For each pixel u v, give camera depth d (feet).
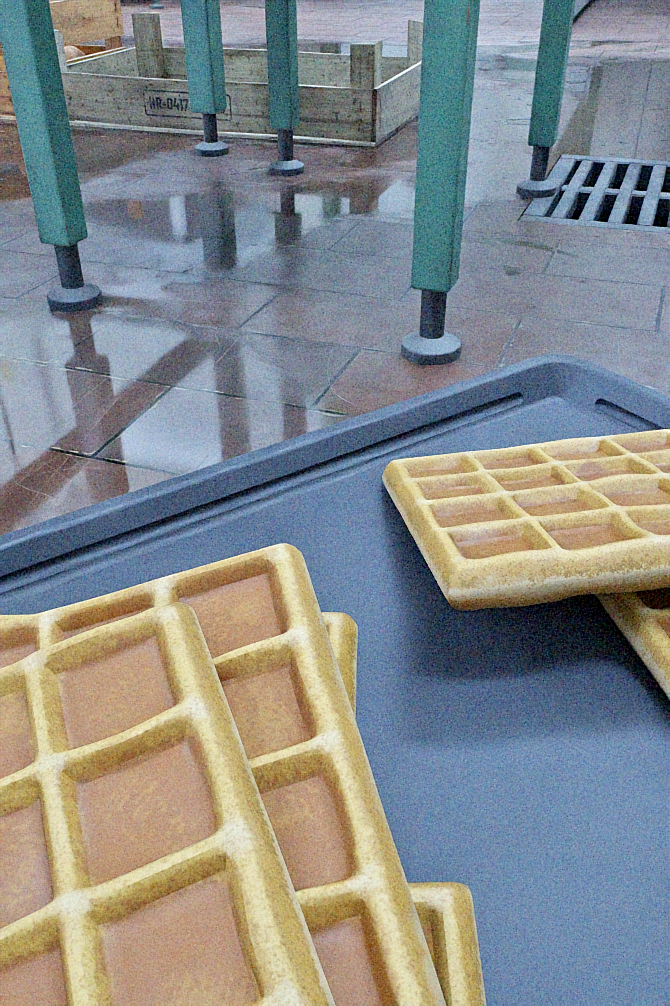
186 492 1.488
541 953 0.894
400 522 1.514
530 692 1.186
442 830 1.011
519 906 0.935
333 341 2.165
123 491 1.618
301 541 1.472
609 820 1.021
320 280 2.517
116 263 2.650
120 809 0.699
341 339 2.175
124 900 0.630
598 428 1.778
